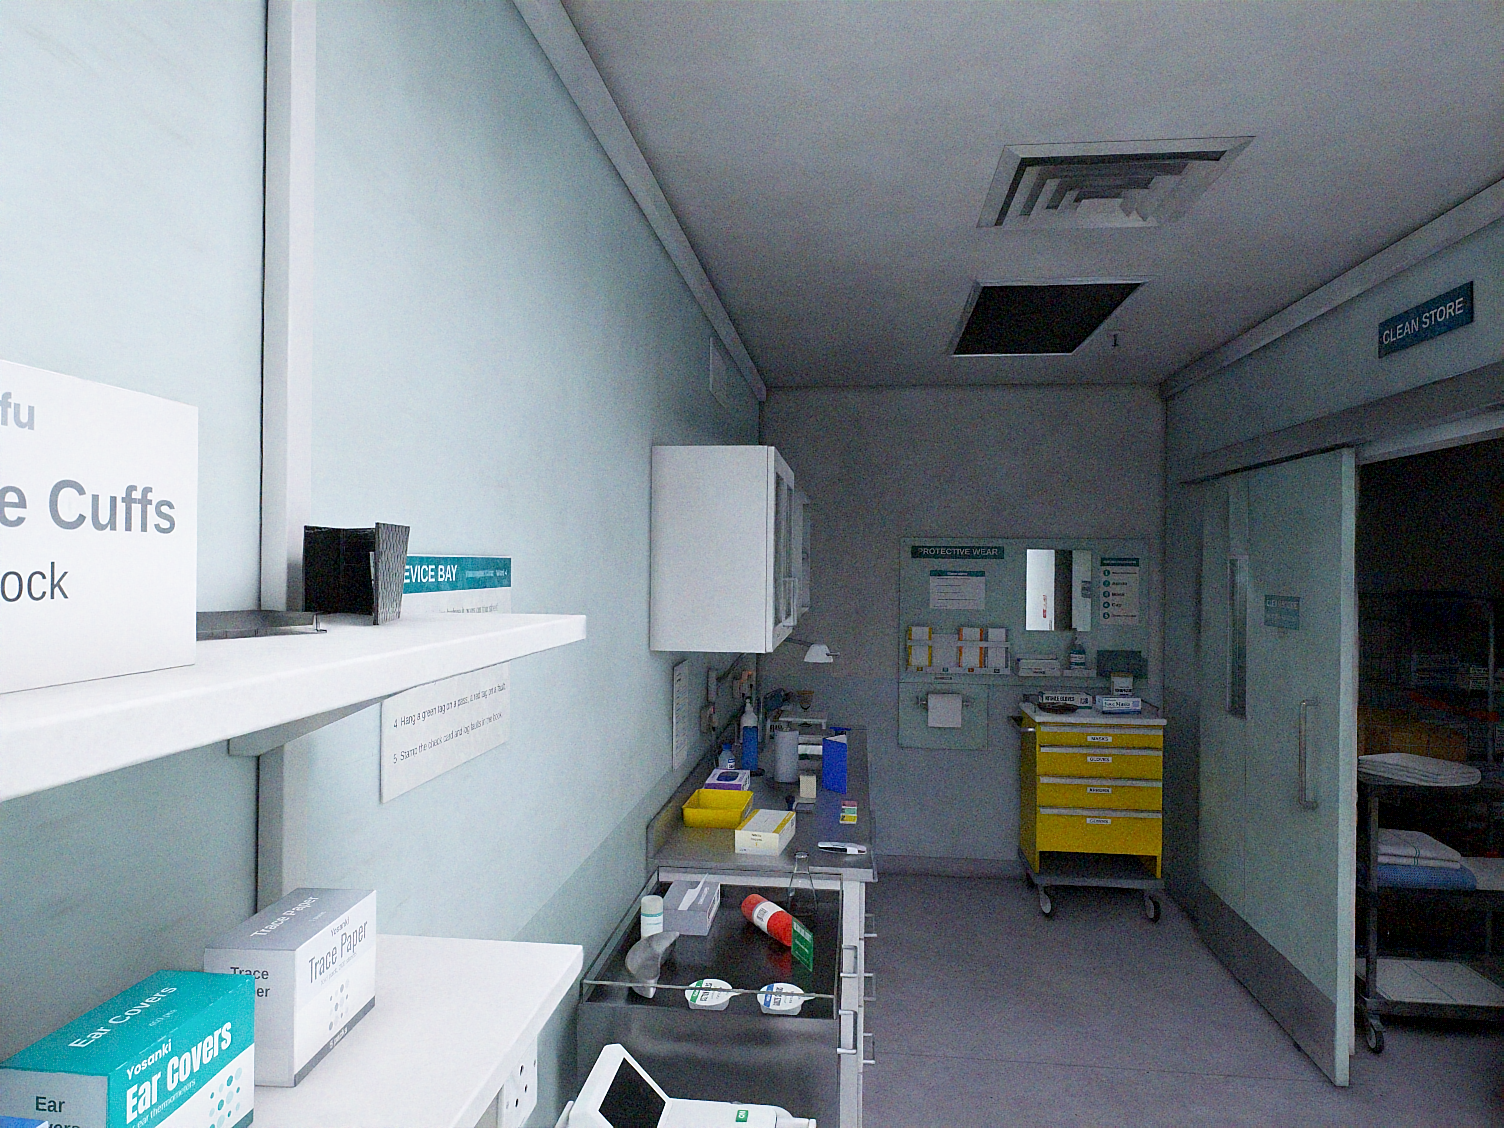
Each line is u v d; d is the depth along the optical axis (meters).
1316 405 3.468
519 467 1.622
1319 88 1.979
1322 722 3.283
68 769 0.332
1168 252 3.022
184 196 0.815
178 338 0.809
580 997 1.787
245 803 0.905
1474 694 4.590
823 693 5.378
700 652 3.502
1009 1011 3.699
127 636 0.438
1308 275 3.244
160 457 0.458
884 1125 2.940
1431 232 2.710
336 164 1.049
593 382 2.065
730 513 2.614
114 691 0.386
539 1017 0.832
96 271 0.722
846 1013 1.984
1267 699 3.726
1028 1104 3.063
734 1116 1.485
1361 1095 3.136
